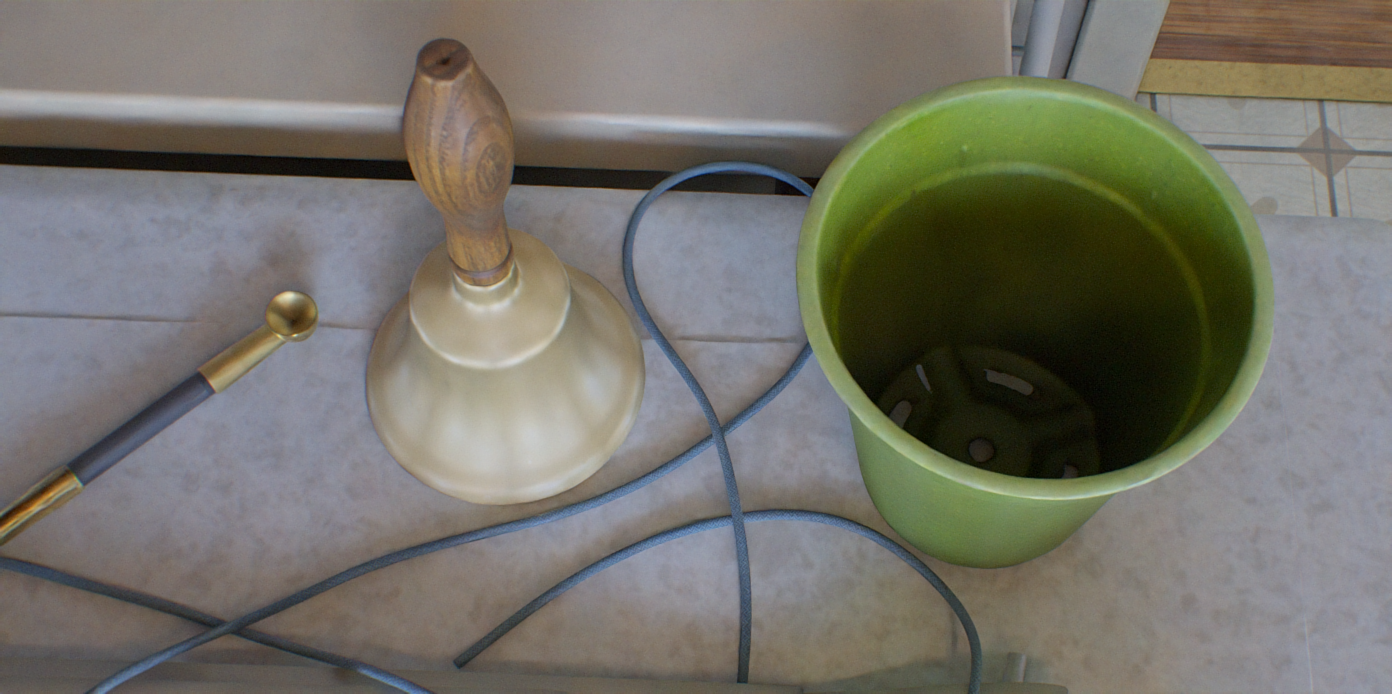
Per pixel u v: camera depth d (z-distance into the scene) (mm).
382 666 543
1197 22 1784
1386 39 1787
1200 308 508
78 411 571
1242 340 480
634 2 645
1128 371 553
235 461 567
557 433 558
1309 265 615
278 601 545
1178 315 519
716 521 563
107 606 546
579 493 568
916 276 551
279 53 629
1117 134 507
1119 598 563
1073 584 564
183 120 628
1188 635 559
